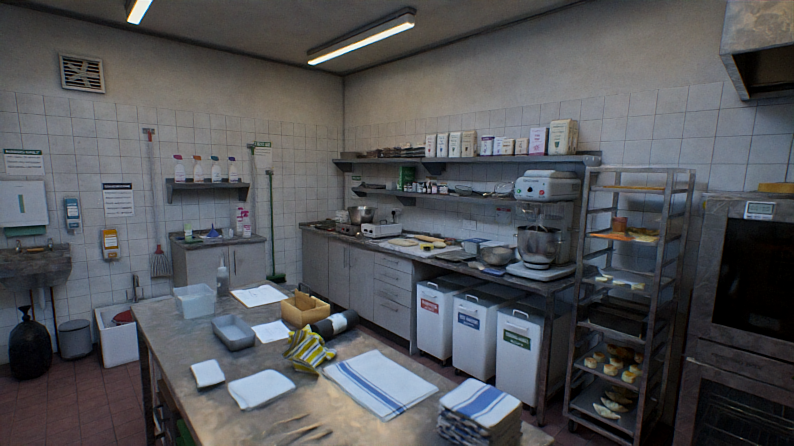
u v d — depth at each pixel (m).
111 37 3.167
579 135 2.654
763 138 1.975
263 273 3.704
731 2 1.456
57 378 2.798
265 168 4.176
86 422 2.329
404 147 3.694
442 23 3.001
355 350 1.424
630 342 2.525
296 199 4.473
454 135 3.125
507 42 3.004
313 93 4.449
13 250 2.928
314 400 1.114
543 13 2.699
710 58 2.103
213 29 3.243
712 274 1.595
